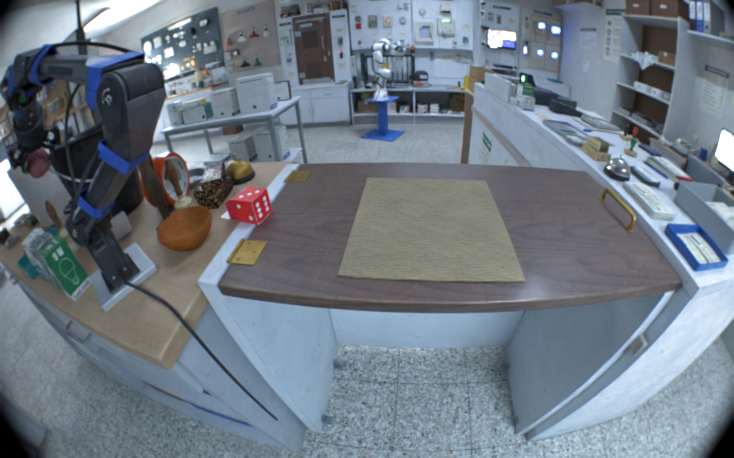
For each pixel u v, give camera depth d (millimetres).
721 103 862
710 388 513
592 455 604
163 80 274
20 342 871
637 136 2097
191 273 434
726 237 271
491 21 3449
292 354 683
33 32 1383
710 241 301
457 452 780
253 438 767
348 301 362
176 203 536
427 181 614
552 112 1149
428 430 874
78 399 758
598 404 526
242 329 456
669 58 1211
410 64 4040
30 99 207
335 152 3267
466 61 3855
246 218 515
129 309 355
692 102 1210
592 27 2465
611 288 318
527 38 3454
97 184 281
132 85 219
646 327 362
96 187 284
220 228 546
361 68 3940
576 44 2963
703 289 242
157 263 455
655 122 1756
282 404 716
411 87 3874
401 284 377
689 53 1003
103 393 850
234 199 499
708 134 1092
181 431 810
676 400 599
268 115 1988
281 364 610
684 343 347
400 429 889
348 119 4091
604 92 2587
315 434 879
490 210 507
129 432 727
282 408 713
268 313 564
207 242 507
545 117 1039
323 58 3992
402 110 4054
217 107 2064
